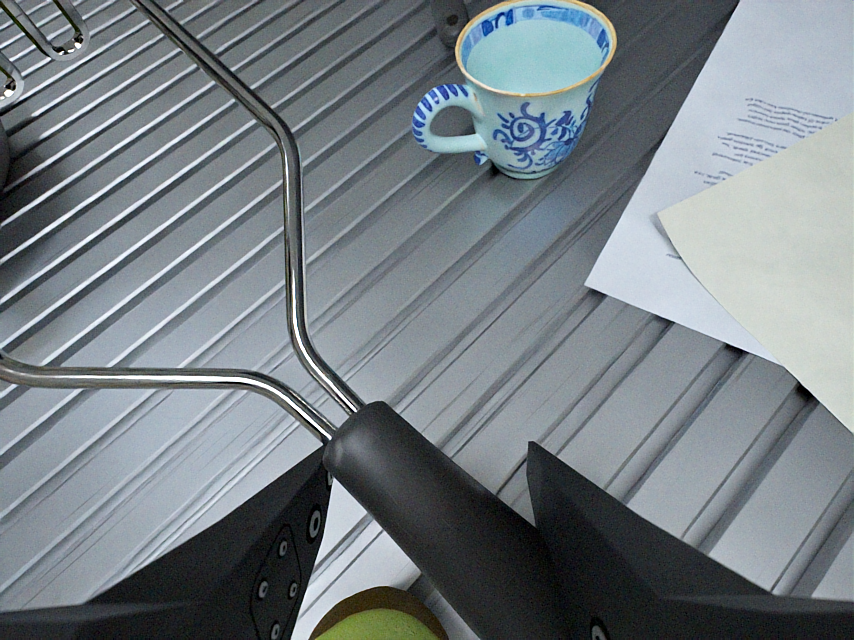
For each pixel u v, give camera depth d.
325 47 0.372
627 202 0.268
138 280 0.290
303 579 0.101
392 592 0.162
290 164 0.120
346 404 0.111
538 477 0.110
